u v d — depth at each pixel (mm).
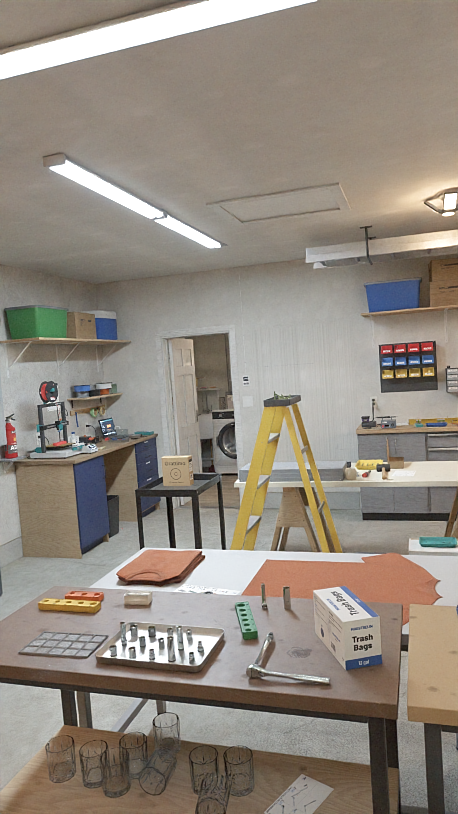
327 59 2126
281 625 1721
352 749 2538
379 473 4417
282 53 2062
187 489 3909
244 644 1621
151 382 7019
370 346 6249
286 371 6534
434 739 1312
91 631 1770
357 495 6426
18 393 5640
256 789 1747
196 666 1482
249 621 1713
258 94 2366
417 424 5768
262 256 6042
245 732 2706
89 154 2887
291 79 2259
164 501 7105
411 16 1889
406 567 2379
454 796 2232
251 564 2555
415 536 5380
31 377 5841
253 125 2673
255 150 2992
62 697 2130
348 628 1447
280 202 4011
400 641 1581
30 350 5845
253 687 1404
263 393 6632
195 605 1908
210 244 5052
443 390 6076
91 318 6277
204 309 6748
